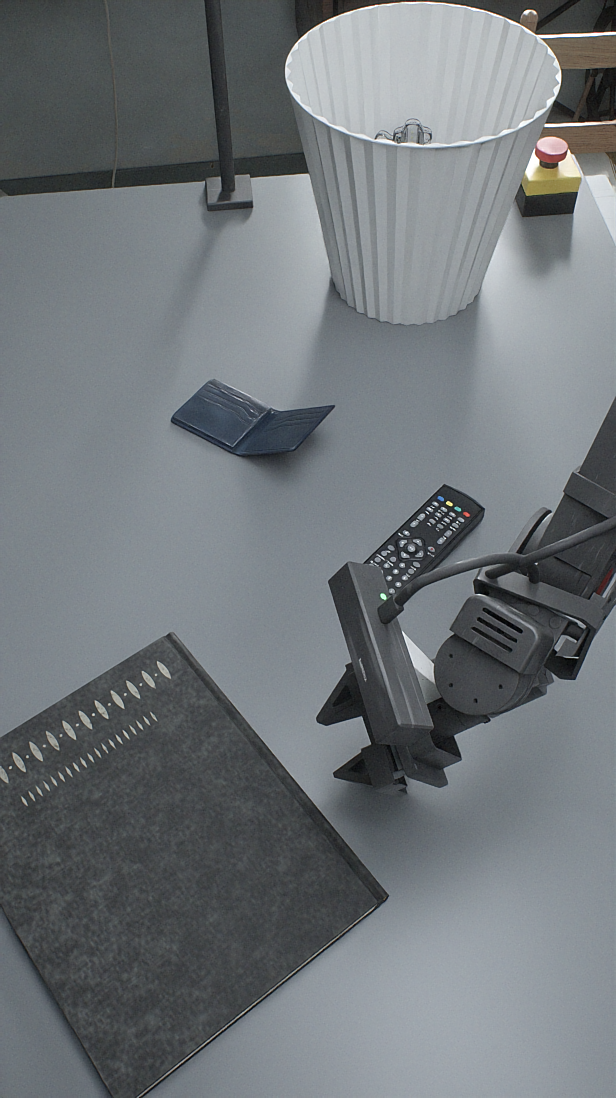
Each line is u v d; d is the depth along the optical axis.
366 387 1.151
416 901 0.810
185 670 0.920
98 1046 0.737
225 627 0.964
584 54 1.739
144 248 1.304
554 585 0.721
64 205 1.361
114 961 0.771
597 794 0.861
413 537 0.999
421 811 0.854
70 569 1.007
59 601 0.984
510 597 0.713
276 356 1.183
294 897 0.798
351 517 1.041
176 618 0.971
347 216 1.096
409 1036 0.752
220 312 1.230
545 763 0.878
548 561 0.719
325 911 0.792
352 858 0.817
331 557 1.011
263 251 1.298
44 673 0.937
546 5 2.593
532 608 0.706
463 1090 0.730
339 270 1.199
